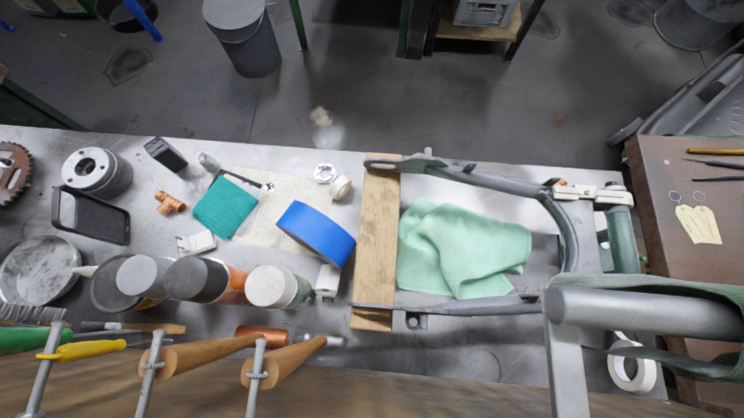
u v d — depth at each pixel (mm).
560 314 150
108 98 1773
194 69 1841
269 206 658
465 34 1720
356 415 302
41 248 626
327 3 2018
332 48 1894
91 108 1750
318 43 1907
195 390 336
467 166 513
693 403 542
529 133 1696
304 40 1828
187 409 278
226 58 1869
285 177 680
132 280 417
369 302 496
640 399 504
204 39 1918
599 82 1808
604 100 1767
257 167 688
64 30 1940
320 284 559
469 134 1695
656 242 635
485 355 563
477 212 653
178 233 639
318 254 570
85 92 1786
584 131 1700
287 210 531
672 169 675
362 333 576
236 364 488
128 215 647
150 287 417
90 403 273
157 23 1960
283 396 342
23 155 656
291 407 308
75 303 594
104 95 1780
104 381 341
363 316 489
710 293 193
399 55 1868
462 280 568
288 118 1729
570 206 509
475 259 594
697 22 1756
